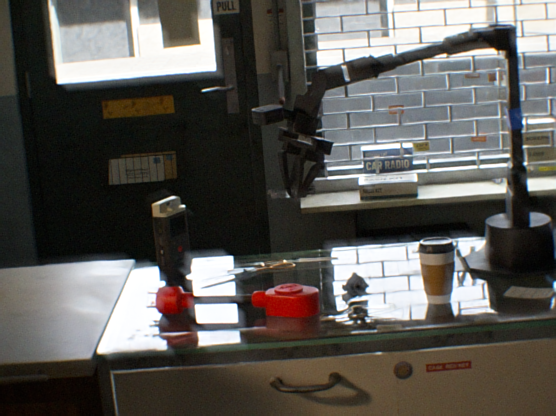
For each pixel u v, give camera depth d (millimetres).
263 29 4729
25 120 4858
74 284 2408
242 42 4833
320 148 2193
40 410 2294
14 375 1974
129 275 2468
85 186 4930
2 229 4911
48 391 2278
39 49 4795
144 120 4856
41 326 2155
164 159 4889
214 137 4883
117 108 4841
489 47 2178
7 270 2551
